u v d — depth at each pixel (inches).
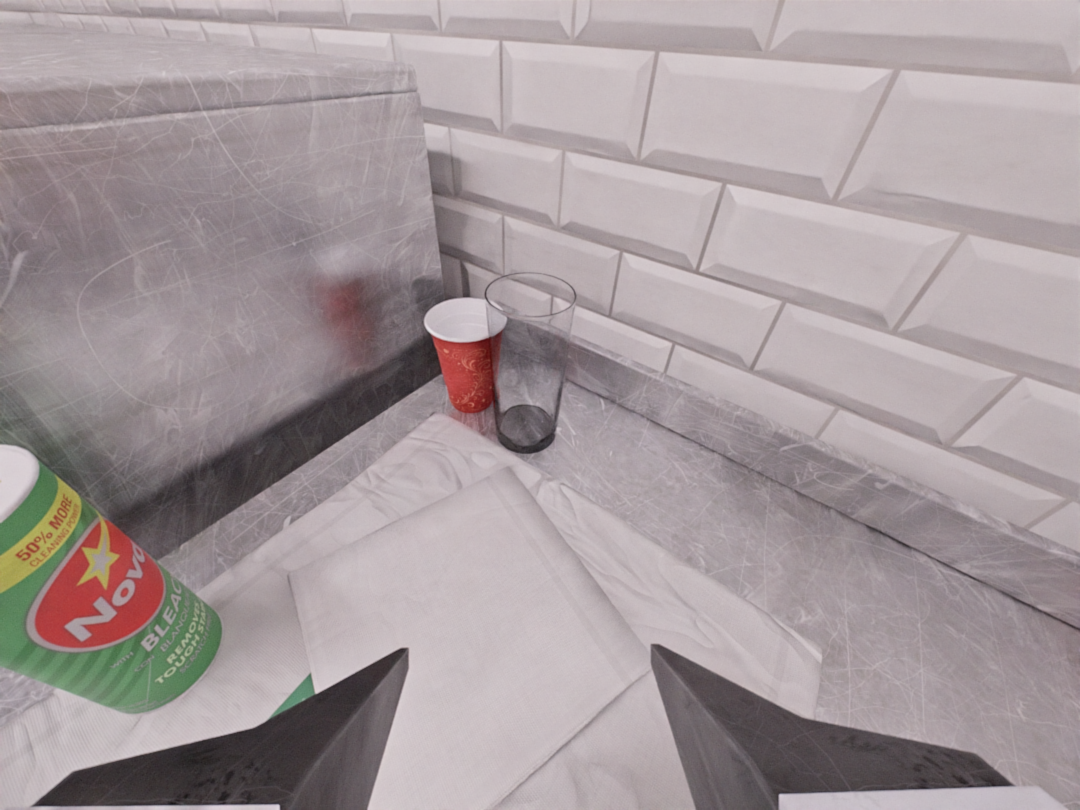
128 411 12.03
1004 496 12.31
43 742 9.56
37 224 9.16
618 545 13.84
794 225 11.99
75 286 10.07
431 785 9.17
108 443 11.97
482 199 18.50
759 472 16.33
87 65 10.50
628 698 10.68
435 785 9.17
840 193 11.00
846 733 2.82
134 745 9.61
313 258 14.50
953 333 11.08
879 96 9.65
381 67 13.66
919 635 12.08
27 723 9.80
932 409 12.28
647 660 11.15
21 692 10.27
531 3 13.11
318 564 12.78
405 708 10.18
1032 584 12.41
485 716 10.13
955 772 2.45
